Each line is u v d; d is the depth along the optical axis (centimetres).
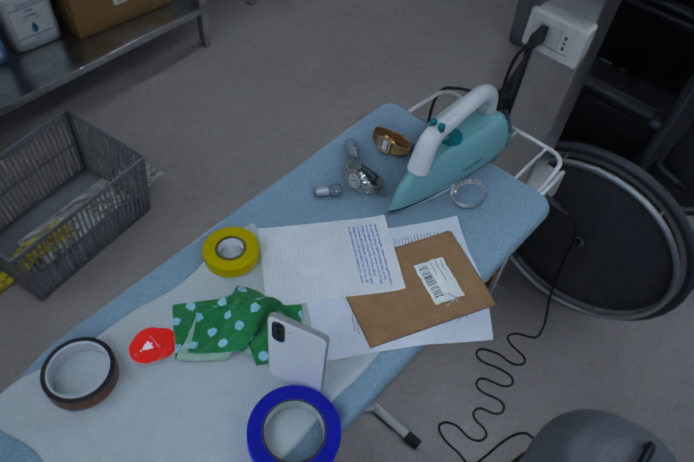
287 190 107.0
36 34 229.2
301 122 244.4
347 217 104.0
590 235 172.3
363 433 170.8
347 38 279.1
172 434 80.6
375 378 86.8
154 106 245.7
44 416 81.1
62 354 84.6
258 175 226.3
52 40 235.2
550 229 181.9
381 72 265.7
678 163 204.8
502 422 174.7
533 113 136.3
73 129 210.6
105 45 235.7
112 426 80.8
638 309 178.6
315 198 106.2
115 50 234.3
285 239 100.4
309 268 97.0
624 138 156.6
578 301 193.9
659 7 177.0
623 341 192.4
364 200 106.5
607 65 195.1
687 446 173.3
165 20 247.2
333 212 104.5
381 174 110.3
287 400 81.2
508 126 111.2
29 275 178.6
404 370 182.7
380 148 112.8
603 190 161.9
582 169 163.2
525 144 142.9
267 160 231.1
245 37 275.7
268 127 241.8
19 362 178.2
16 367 177.3
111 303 92.0
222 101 249.5
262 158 231.6
